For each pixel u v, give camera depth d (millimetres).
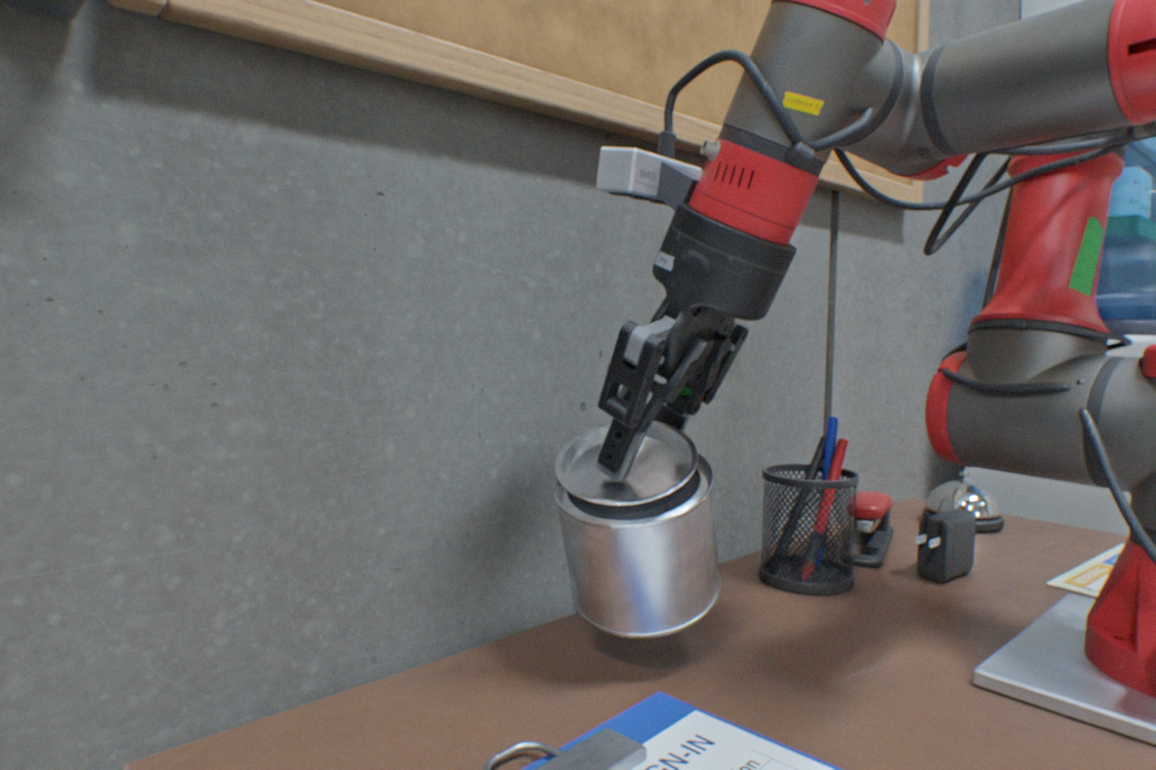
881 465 970
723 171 407
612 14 572
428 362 501
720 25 662
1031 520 871
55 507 363
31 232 349
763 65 389
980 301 1169
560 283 576
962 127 397
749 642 527
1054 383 485
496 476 546
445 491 517
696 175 488
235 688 428
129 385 382
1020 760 381
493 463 544
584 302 594
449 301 509
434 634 519
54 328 358
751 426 763
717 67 663
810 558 621
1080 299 512
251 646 433
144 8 364
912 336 1008
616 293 618
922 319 1026
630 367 420
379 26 436
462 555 531
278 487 438
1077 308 508
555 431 582
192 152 395
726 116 414
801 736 405
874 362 937
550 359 574
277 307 431
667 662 495
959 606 598
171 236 391
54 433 361
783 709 434
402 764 376
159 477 394
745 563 706
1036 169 529
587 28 556
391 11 449
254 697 436
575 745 375
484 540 543
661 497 442
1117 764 377
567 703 440
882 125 412
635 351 410
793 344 806
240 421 421
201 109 396
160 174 385
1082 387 475
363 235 464
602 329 610
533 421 567
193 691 413
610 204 607
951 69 392
